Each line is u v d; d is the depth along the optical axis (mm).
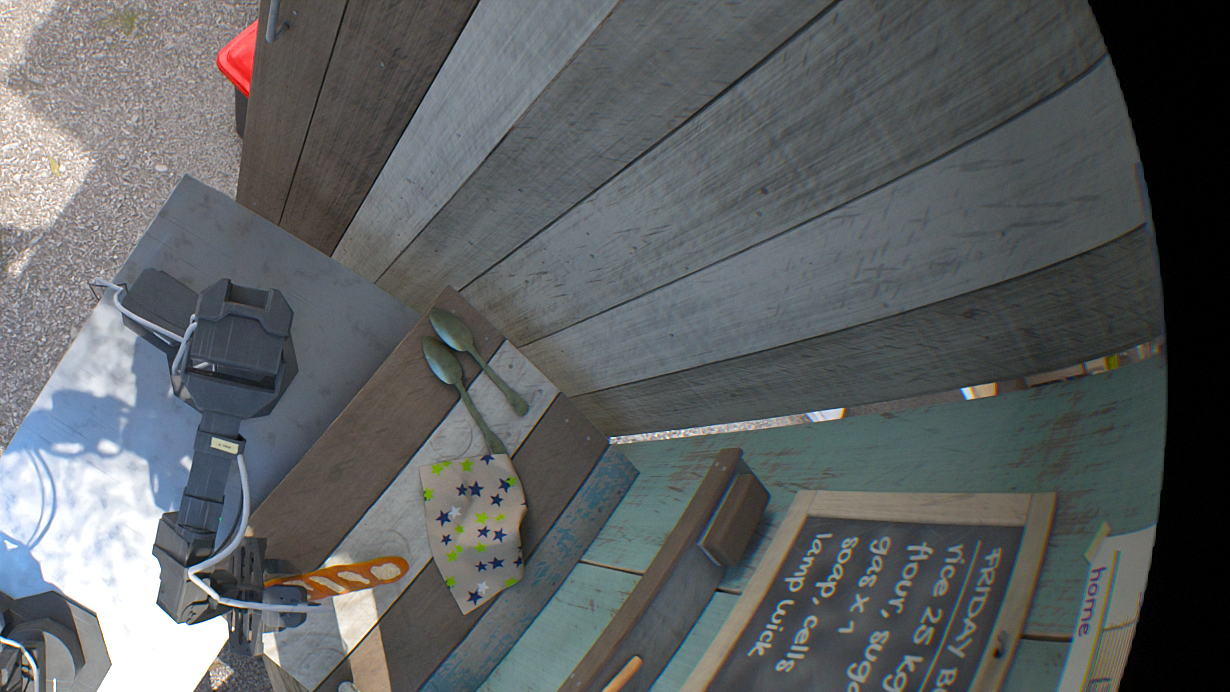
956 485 370
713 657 539
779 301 600
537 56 638
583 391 1141
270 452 1140
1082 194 162
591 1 523
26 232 1924
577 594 927
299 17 897
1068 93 133
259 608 729
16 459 1139
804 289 554
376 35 812
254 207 1665
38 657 973
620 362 974
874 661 353
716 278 667
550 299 1005
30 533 1124
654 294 787
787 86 413
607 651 635
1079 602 151
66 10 2016
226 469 749
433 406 1023
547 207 837
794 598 491
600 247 810
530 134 750
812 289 543
